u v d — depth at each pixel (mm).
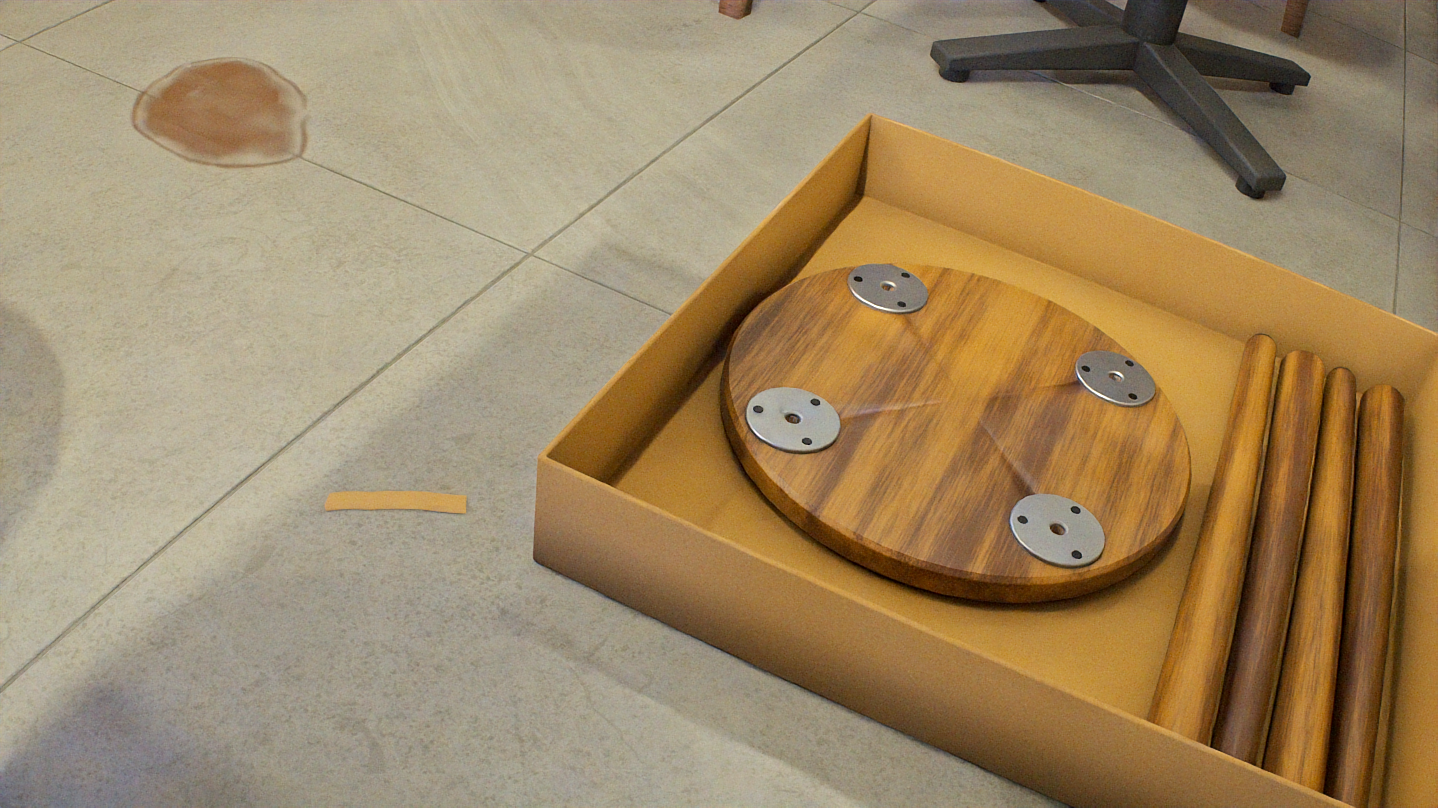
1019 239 959
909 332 824
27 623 578
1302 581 700
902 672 589
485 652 615
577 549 643
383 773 553
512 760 570
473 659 611
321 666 592
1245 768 528
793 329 808
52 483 651
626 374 681
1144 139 1179
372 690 587
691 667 627
